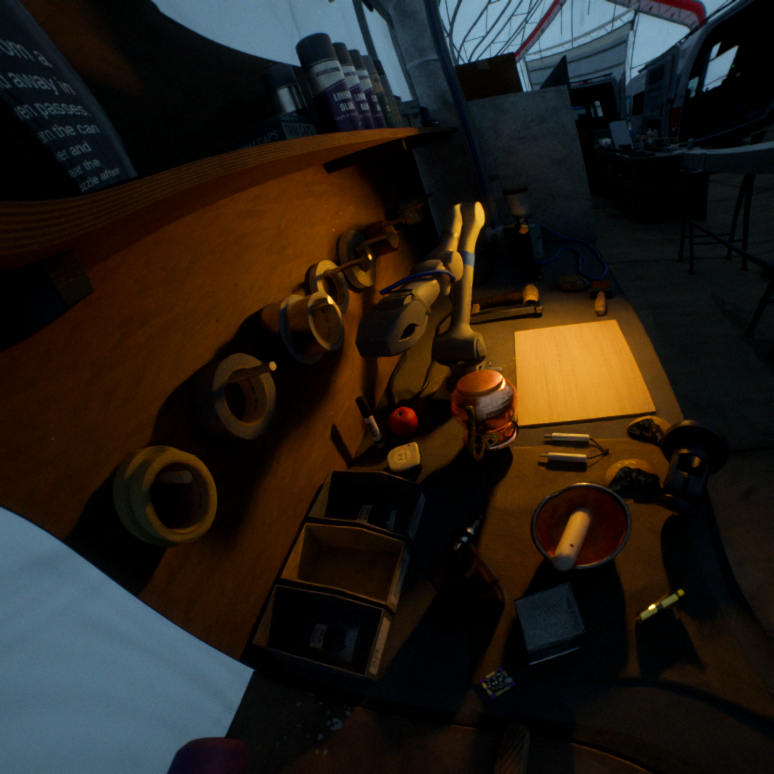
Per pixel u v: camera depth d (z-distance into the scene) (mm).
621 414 715
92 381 331
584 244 1534
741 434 1441
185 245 465
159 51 389
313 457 729
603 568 492
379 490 743
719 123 7095
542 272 1396
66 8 316
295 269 716
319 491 736
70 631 515
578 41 12980
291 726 408
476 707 385
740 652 330
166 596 379
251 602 520
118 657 576
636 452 635
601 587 467
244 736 405
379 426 940
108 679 558
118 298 365
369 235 1028
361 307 970
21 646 469
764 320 1998
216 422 461
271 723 415
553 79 1449
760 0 6435
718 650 336
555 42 13415
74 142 212
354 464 856
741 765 285
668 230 3790
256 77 571
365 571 621
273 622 529
